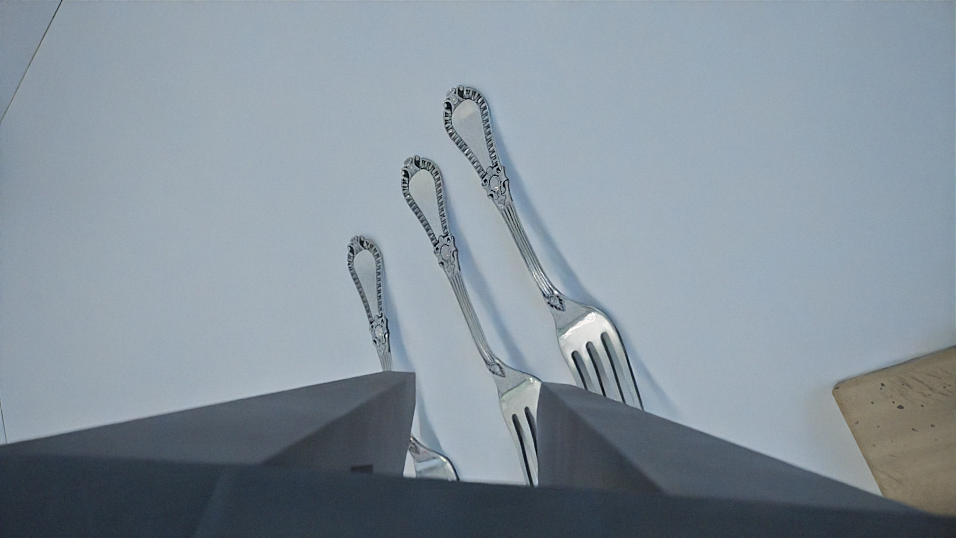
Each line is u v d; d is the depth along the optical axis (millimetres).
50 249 661
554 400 108
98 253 586
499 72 299
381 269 348
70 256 628
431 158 327
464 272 314
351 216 366
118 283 561
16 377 737
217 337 460
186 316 487
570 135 276
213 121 457
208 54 460
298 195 397
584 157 272
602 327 265
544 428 121
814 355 218
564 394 109
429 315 330
